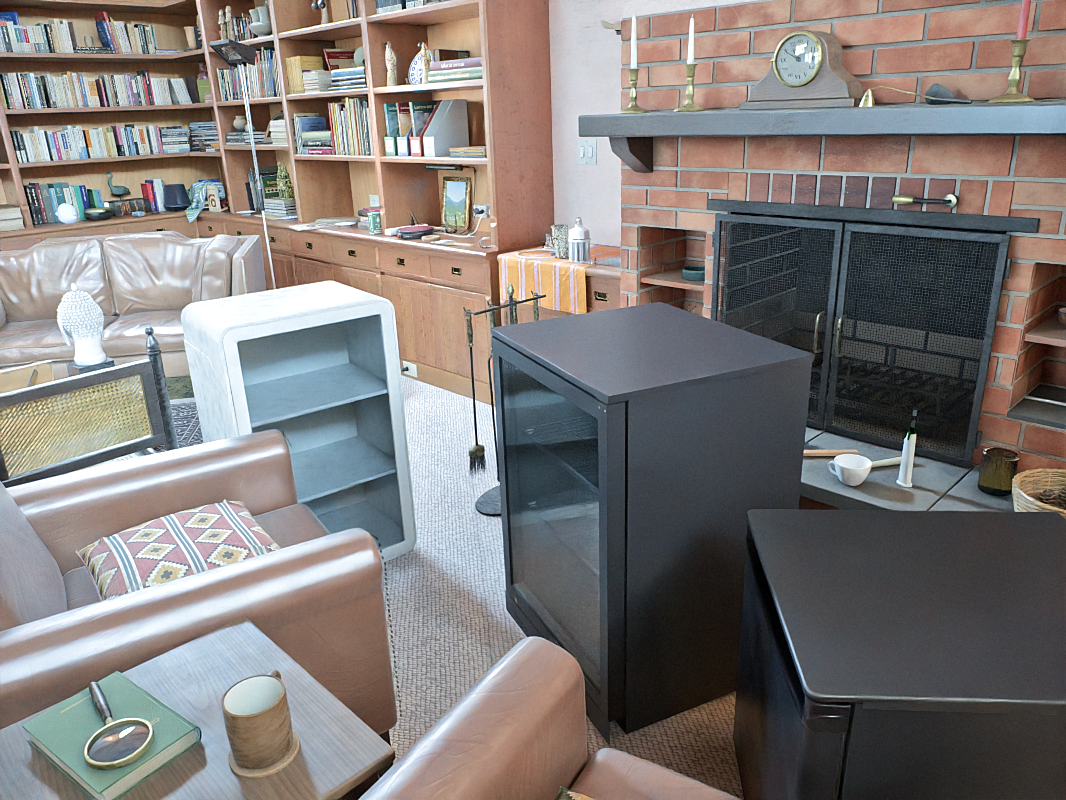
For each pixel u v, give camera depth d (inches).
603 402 60.83
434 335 163.29
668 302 120.64
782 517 62.04
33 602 57.95
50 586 64.65
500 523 111.30
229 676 49.20
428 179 174.23
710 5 94.98
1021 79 74.55
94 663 51.34
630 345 72.44
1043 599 50.76
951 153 80.51
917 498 80.80
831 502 83.48
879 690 43.55
